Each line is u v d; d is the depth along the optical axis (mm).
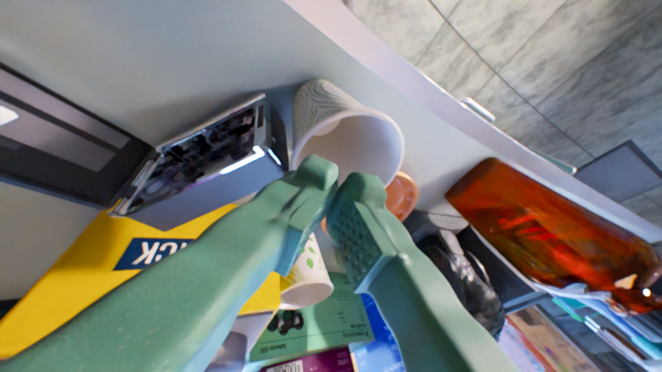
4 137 128
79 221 245
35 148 133
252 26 161
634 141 1363
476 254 390
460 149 301
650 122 1271
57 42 153
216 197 148
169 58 164
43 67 160
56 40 152
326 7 163
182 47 162
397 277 58
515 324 759
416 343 51
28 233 243
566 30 807
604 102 1090
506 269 354
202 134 197
